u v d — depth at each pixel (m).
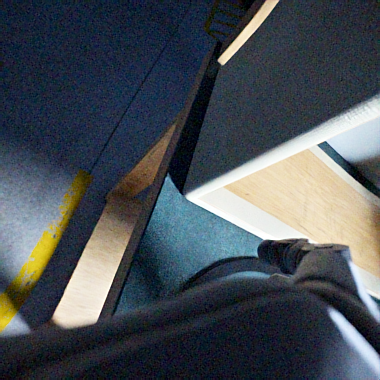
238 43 0.342
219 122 0.252
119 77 1.363
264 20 0.281
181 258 0.239
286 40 0.205
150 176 0.779
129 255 0.226
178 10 1.880
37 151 1.008
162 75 1.557
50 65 1.155
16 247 0.871
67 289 0.788
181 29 1.827
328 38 0.155
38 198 0.958
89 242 0.873
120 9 1.529
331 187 0.428
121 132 1.264
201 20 2.023
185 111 0.331
